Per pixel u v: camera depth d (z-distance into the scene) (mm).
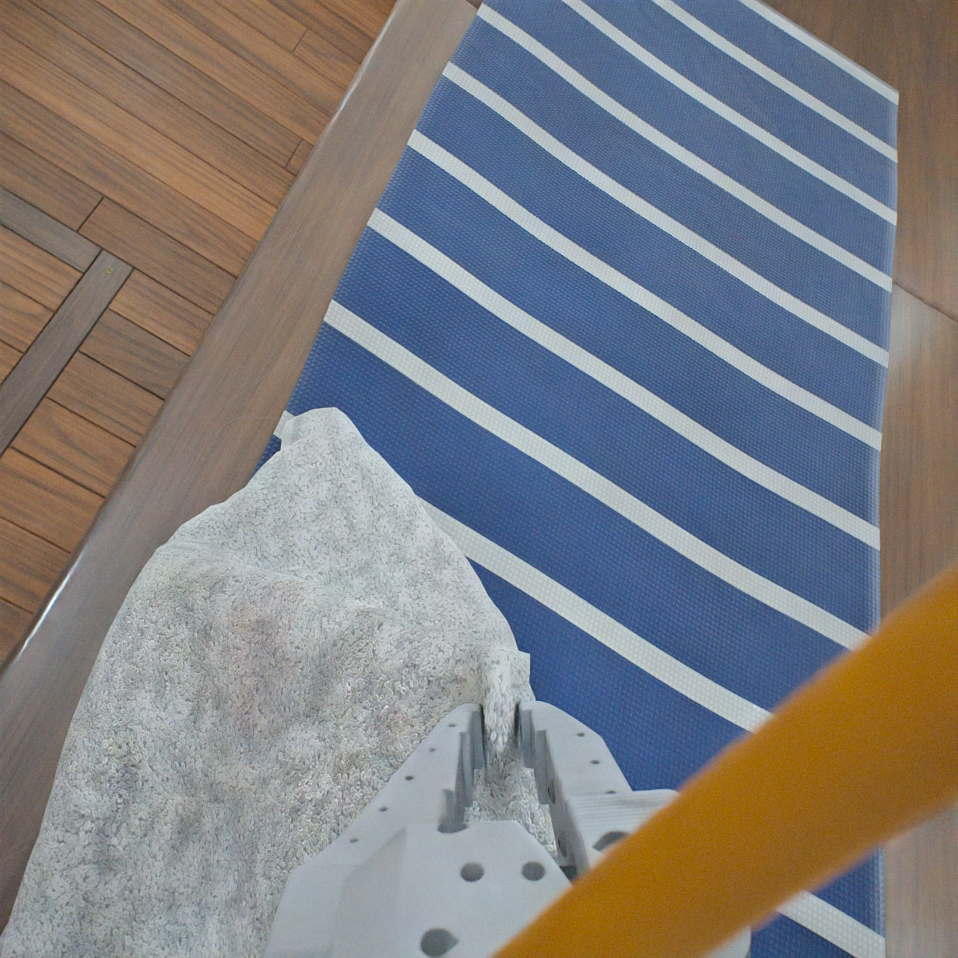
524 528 389
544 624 372
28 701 293
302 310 398
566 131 519
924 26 737
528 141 502
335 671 222
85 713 270
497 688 181
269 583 252
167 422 351
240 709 249
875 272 566
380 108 472
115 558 322
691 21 615
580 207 495
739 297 511
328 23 1818
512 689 182
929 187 637
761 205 557
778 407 482
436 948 101
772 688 400
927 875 391
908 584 463
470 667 191
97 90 1531
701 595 409
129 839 261
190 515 338
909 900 382
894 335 550
